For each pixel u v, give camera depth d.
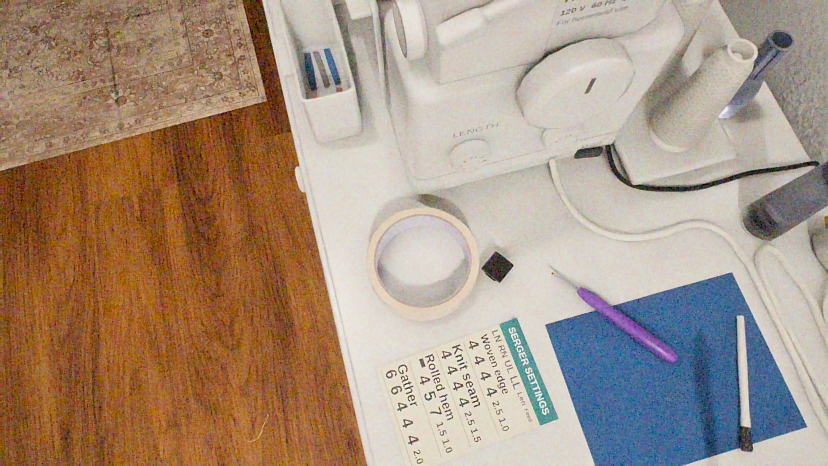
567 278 0.463
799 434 0.419
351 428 1.206
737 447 0.416
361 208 0.486
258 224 1.370
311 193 0.498
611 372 0.436
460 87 0.339
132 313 1.298
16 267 1.339
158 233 1.365
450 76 0.319
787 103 0.558
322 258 0.478
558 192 0.475
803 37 0.520
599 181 0.493
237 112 1.480
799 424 0.421
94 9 1.595
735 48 0.391
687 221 0.479
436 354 0.441
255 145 1.446
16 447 1.200
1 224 1.379
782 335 0.440
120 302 1.307
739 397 0.428
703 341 0.443
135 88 1.504
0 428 1.214
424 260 0.469
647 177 0.472
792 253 0.468
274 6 0.563
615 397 0.429
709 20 0.551
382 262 0.469
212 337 1.277
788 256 0.467
